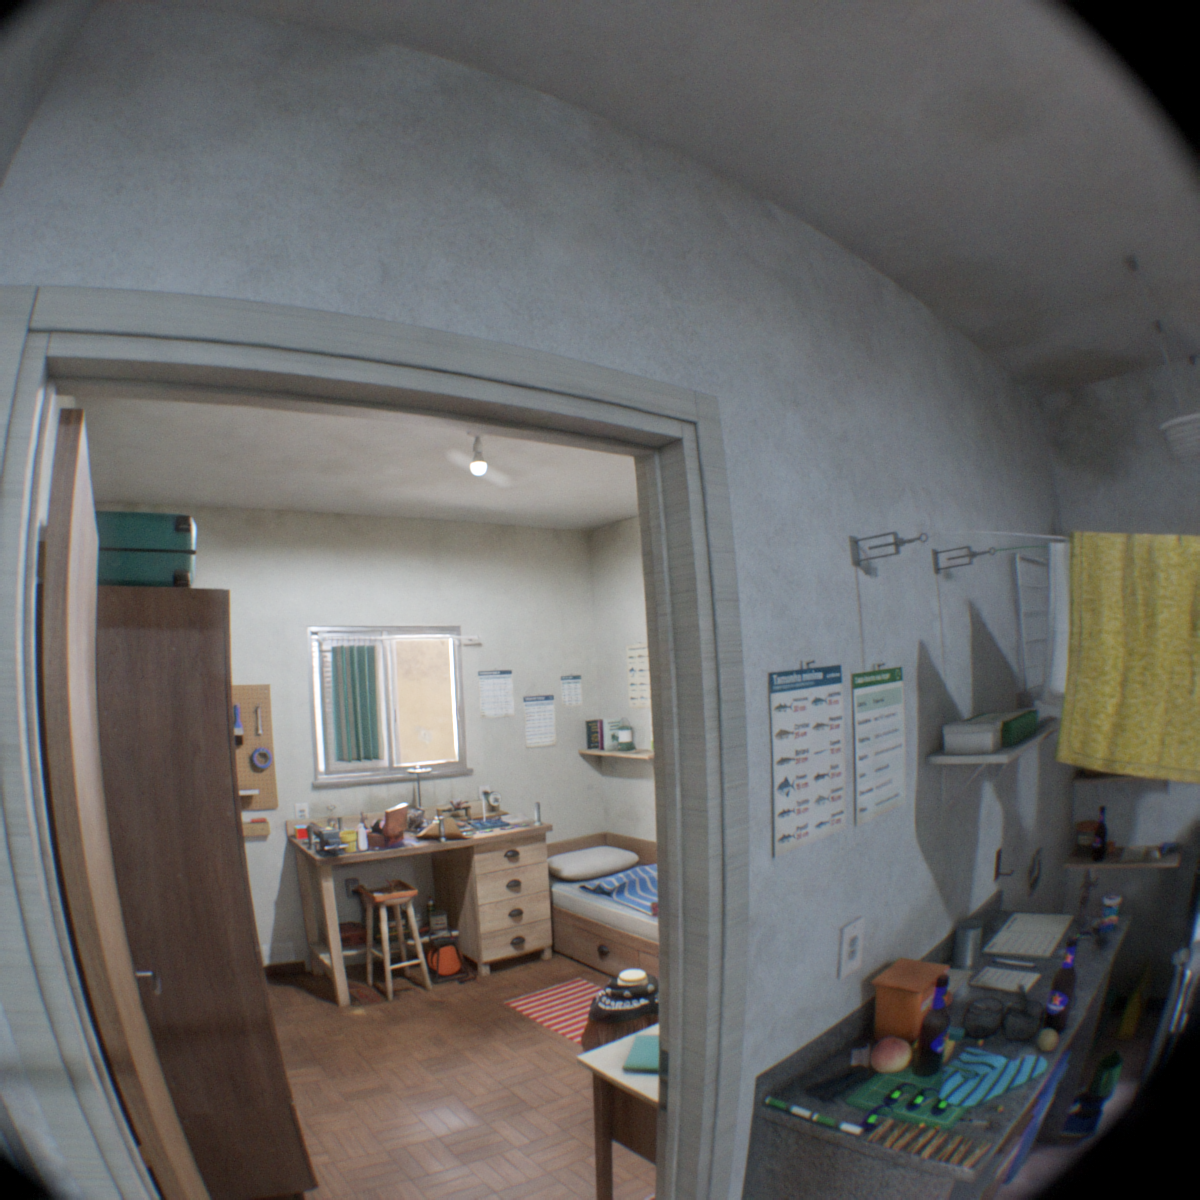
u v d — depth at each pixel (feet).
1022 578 6.454
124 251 2.132
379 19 2.698
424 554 14.694
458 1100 7.568
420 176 2.909
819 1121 2.968
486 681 15.084
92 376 2.204
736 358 3.944
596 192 3.525
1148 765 2.545
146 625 5.270
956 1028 3.461
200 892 5.160
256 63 2.469
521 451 10.667
